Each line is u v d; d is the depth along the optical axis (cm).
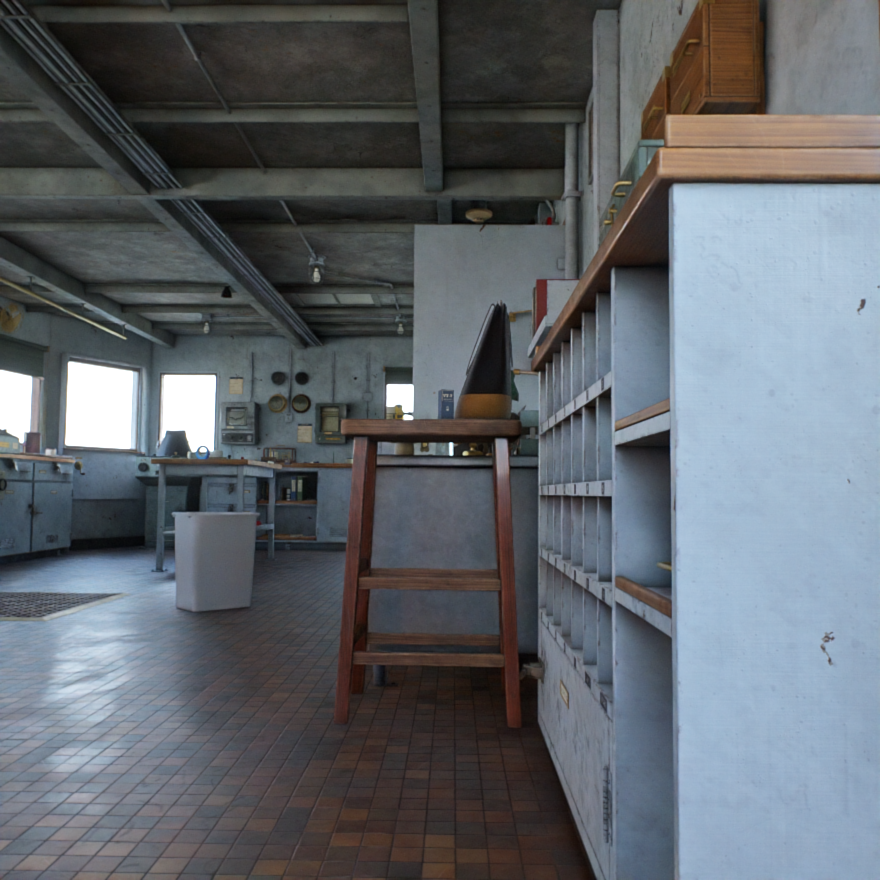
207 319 784.5
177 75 335.9
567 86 341.8
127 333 869.7
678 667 73.7
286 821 149.0
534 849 138.3
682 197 76.4
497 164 423.6
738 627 73.8
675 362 75.5
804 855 72.4
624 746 101.1
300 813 152.8
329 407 879.4
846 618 73.7
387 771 176.3
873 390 74.9
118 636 335.1
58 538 730.4
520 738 201.0
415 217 506.4
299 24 298.4
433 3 263.6
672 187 76.7
